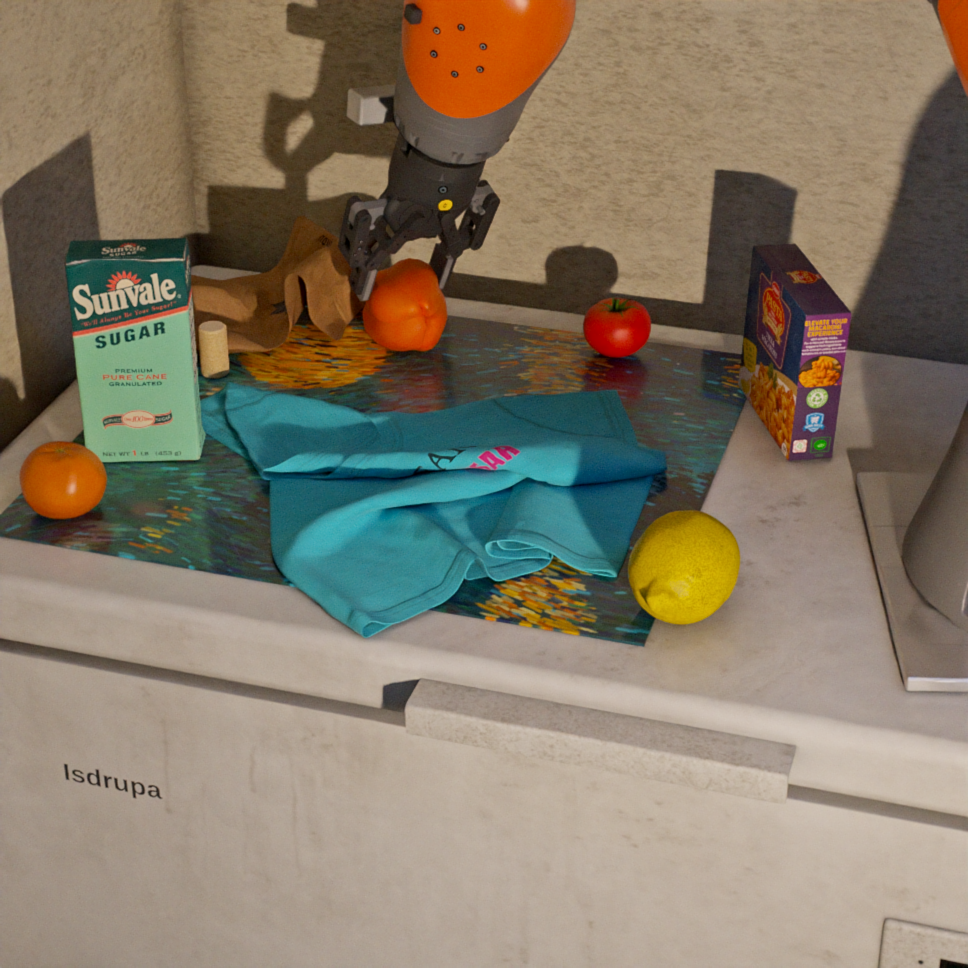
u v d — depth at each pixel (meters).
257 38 1.931
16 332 1.725
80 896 1.636
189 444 1.629
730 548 1.425
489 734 1.382
